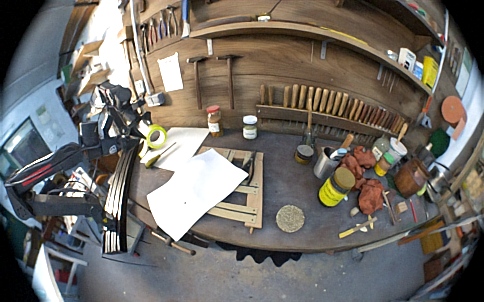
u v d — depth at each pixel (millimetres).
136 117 375
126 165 498
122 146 254
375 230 242
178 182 422
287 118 591
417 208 197
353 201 354
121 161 519
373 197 279
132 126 335
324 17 239
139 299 379
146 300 400
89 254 471
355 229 270
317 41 332
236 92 599
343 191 329
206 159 517
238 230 337
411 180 237
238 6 286
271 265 804
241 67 503
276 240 307
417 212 185
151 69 541
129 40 367
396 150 356
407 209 229
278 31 316
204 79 572
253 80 539
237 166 529
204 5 283
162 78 585
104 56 430
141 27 319
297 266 760
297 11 258
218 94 624
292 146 610
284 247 289
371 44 225
